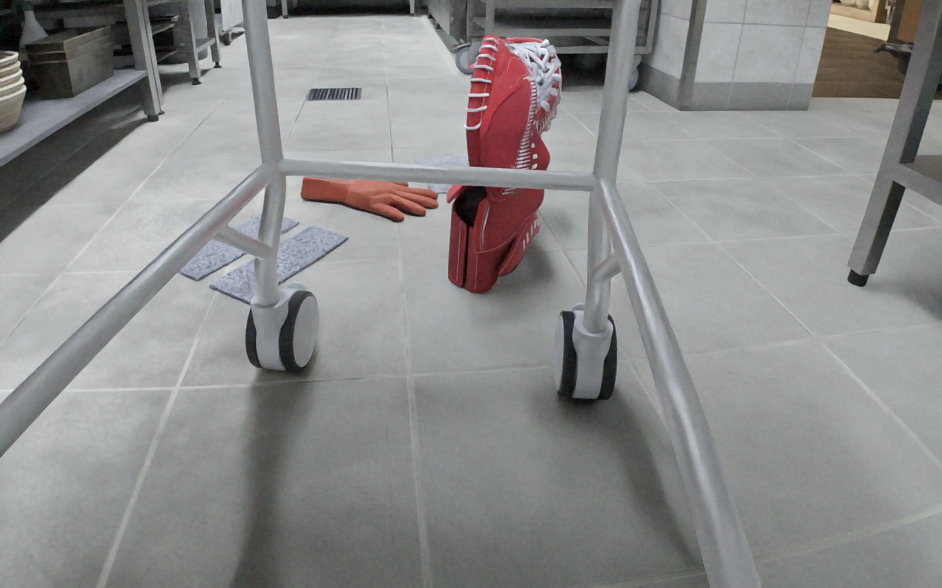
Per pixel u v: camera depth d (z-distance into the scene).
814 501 0.537
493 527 0.529
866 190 1.285
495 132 0.796
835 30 4.305
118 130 1.696
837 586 0.450
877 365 0.723
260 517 0.535
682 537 0.512
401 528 0.528
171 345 0.774
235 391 0.695
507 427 0.646
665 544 0.506
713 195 1.252
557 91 0.971
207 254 0.991
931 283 0.906
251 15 0.581
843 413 0.647
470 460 0.603
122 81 1.558
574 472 0.587
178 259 0.460
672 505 0.546
